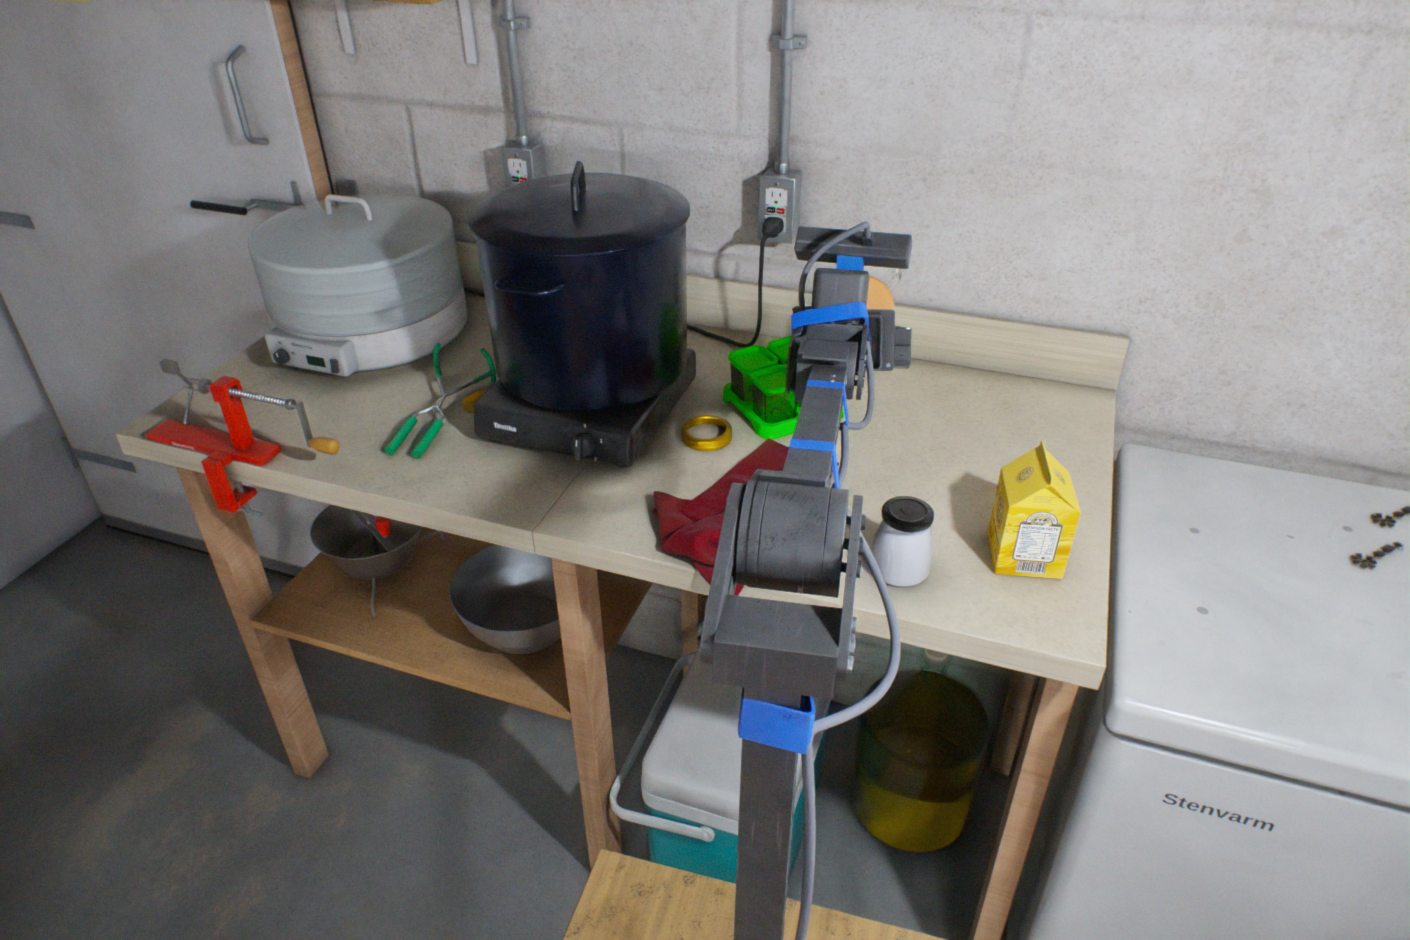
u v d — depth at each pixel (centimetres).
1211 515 132.8
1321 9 119.4
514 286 122.1
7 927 176.2
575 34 153.7
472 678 163.6
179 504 251.6
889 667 64.6
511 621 173.8
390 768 203.4
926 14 134.9
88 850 188.7
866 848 187.0
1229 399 149.5
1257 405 148.5
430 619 175.1
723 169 157.4
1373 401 142.3
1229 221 135.9
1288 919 116.2
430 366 162.6
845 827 190.8
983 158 142.6
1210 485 138.3
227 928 175.6
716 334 170.6
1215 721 104.5
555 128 163.8
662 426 146.9
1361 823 104.8
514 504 131.7
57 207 206.7
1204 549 127.1
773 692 55.2
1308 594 120.0
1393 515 131.9
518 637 159.9
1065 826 124.6
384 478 136.9
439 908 178.2
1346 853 107.7
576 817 193.3
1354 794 104.3
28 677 225.2
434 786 199.6
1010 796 136.5
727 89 150.1
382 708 216.4
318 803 196.7
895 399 152.4
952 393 153.6
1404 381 139.4
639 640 228.1
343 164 182.9
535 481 135.9
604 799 169.9
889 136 145.6
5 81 192.2
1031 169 141.2
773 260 163.2
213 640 234.1
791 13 138.2
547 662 166.3
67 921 177.0
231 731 211.7
